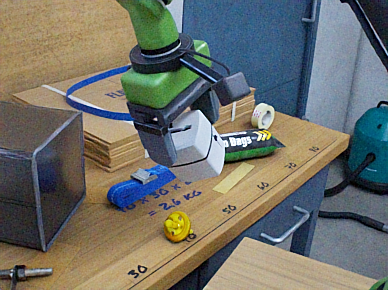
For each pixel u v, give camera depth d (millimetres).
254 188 798
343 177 2744
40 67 1064
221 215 720
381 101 2515
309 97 2370
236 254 669
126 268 598
